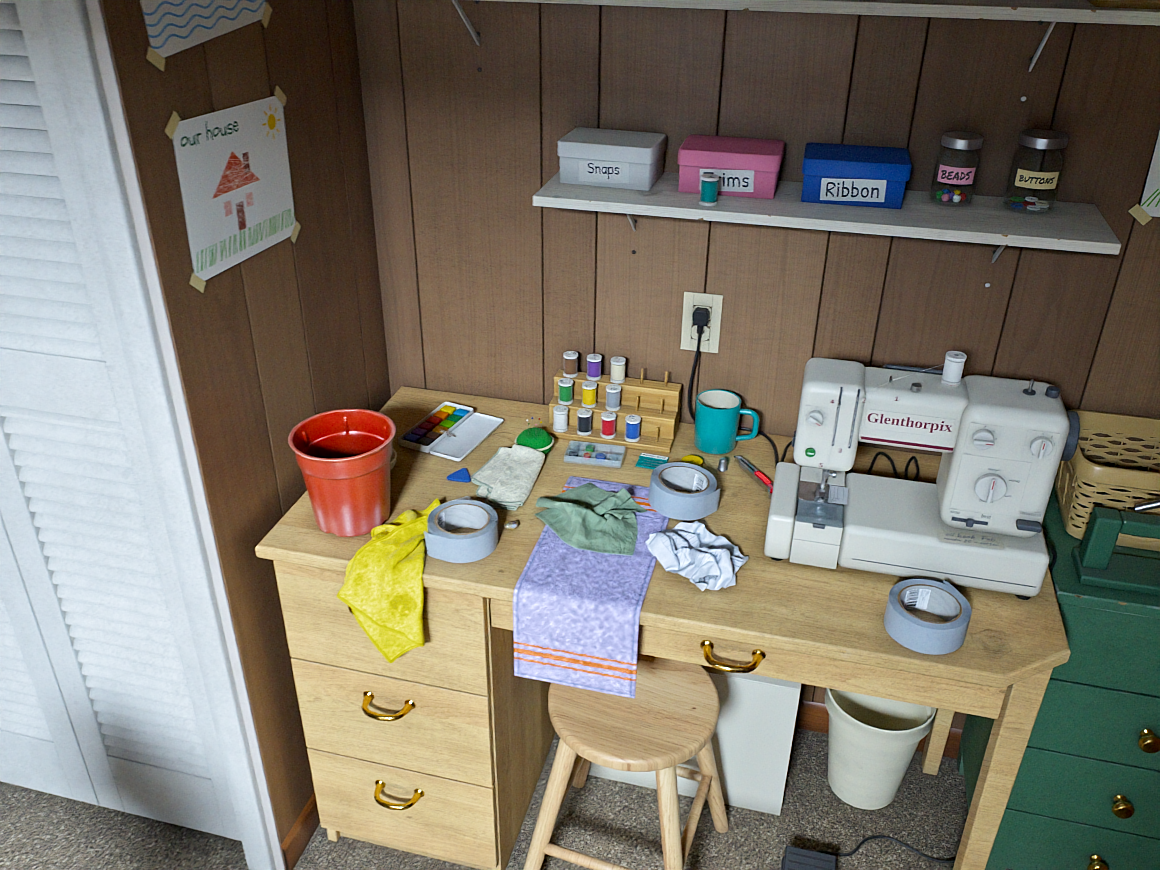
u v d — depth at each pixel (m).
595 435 1.846
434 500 1.639
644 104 1.650
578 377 1.877
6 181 1.329
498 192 1.792
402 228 1.877
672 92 1.630
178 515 1.473
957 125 1.543
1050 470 1.370
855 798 2.012
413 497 1.683
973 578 1.452
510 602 1.527
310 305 1.688
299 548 1.555
